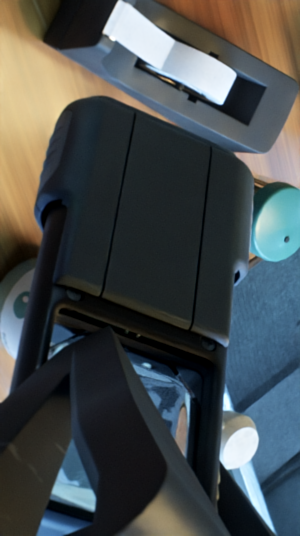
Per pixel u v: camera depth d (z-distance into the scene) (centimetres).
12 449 14.2
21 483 14.1
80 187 19.8
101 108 21.2
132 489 10.6
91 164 20.2
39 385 15.9
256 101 61.2
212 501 18.0
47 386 15.8
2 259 58.7
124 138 21.1
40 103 56.9
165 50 56.1
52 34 54.8
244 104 61.6
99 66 54.2
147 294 19.3
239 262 21.2
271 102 61.3
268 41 67.5
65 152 20.3
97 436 11.7
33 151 57.7
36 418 15.0
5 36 53.7
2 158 56.4
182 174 21.5
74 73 57.8
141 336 19.5
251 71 60.4
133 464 10.9
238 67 59.9
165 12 56.6
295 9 68.1
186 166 21.7
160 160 21.3
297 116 71.8
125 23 51.5
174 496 10.6
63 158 20.2
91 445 11.6
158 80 57.6
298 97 71.2
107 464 11.2
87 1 53.1
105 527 10.2
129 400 12.2
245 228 21.9
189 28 57.7
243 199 22.2
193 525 10.8
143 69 59.7
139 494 10.4
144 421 11.5
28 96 56.2
